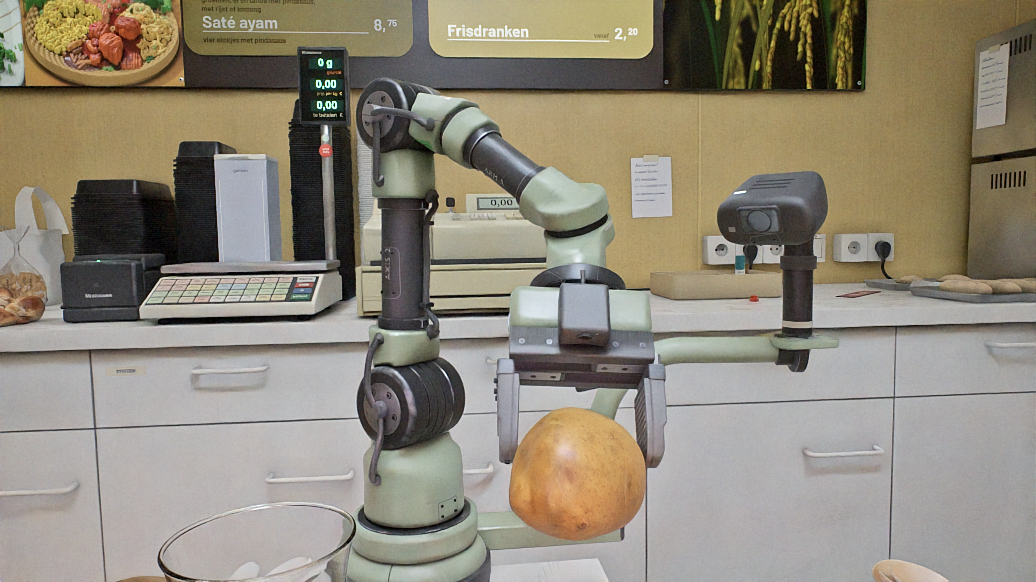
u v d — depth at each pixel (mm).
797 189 609
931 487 1546
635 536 1490
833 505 1528
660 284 1787
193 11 1890
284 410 1399
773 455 1505
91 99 1910
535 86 1998
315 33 1924
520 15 1972
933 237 2173
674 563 1504
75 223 1709
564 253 500
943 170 2158
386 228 628
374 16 1935
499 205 1626
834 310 1465
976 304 1508
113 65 1887
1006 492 1565
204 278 1446
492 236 1425
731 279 1703
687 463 1488
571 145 2044
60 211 1882
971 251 2011
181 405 1379
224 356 1379
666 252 2096
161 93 1926
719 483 1498
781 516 1518
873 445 1525
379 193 618
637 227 2082
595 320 439
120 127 1923
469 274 1401
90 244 1715
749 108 2085
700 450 1488
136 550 1393
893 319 1479
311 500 1418
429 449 638
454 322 1392
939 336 1519
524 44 1980
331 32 1928
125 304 1429
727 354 687
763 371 1487
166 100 1928
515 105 2019
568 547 1478
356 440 1417
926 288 1755
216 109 1943
